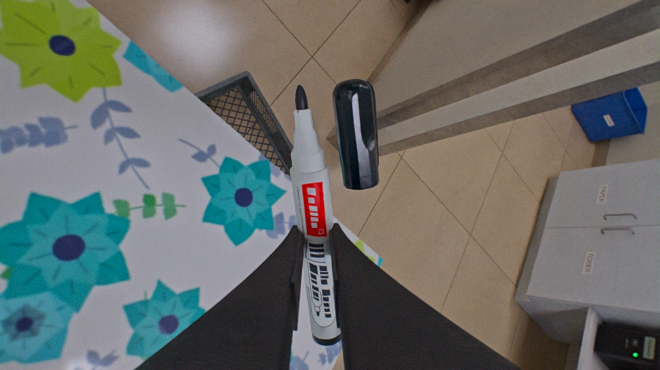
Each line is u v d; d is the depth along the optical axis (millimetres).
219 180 372
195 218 354
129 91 335
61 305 289
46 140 296
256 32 1339
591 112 2714
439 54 1218
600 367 1682
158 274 330
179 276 340
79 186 305
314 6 1508
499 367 67
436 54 1238
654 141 2642
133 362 311
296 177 147
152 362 73
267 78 1342
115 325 307
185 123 360
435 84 1070
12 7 295
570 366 2065
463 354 71
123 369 306
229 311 91
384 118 1196
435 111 1065
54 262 289
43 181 292
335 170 1464
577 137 2800
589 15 754
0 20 289
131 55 340
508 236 2102
